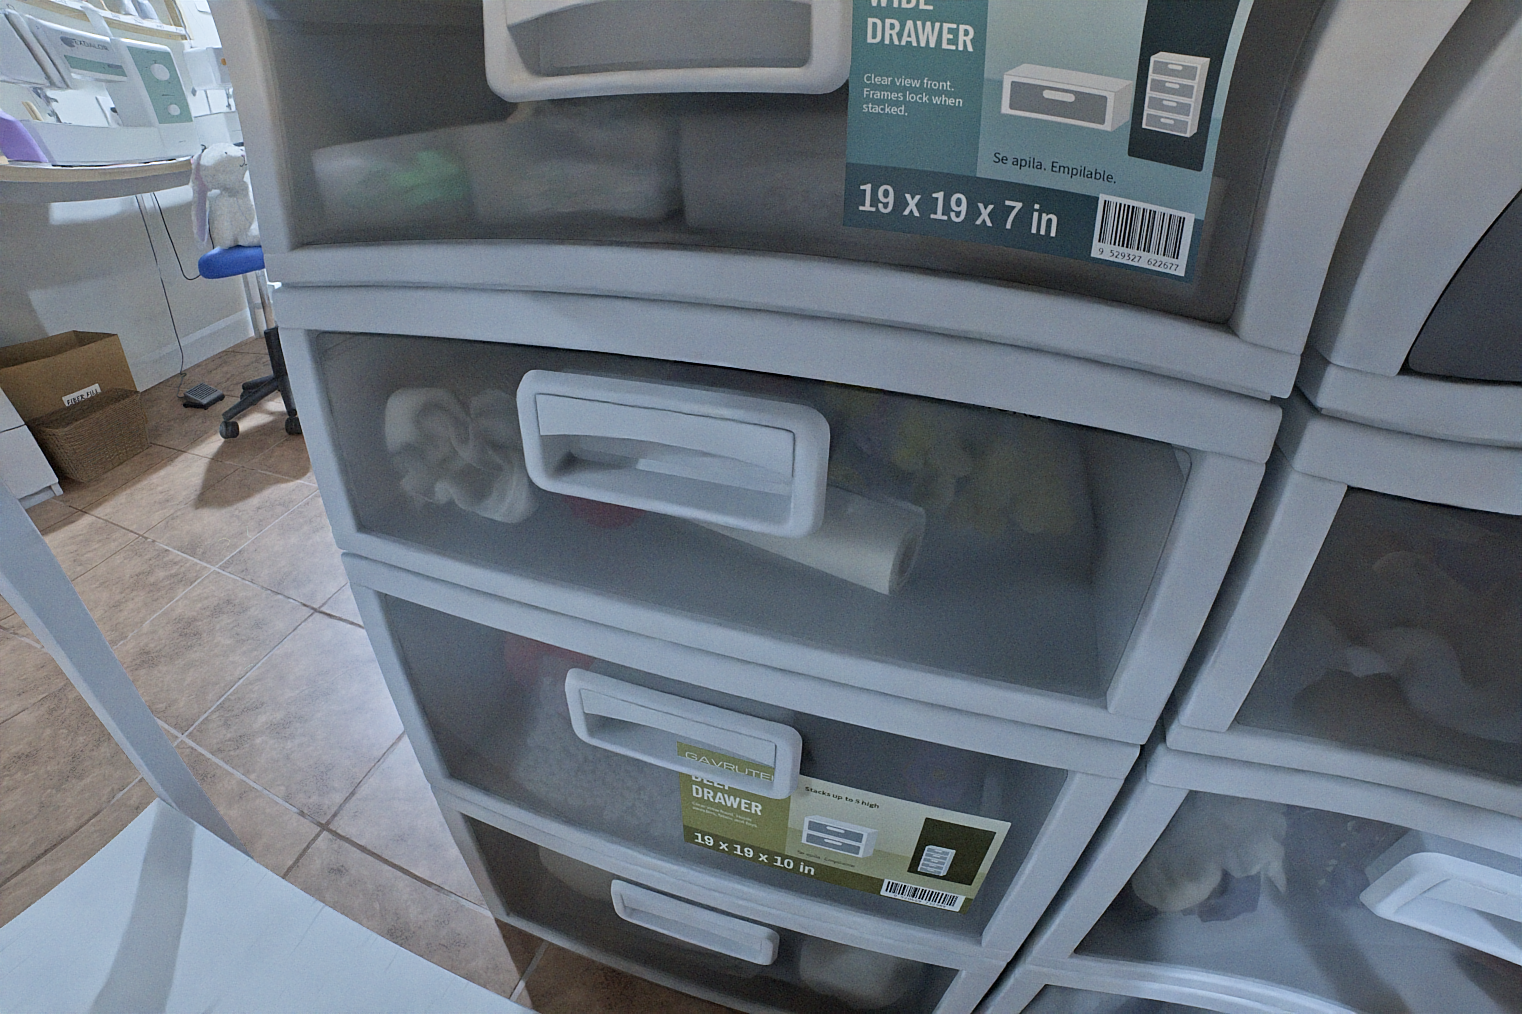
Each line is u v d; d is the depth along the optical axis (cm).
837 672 35.1
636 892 55.2
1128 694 30.1
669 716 40.8
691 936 56.9
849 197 24.0
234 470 157.4
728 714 39.8
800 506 30.5
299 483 151.4
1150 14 17.3
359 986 43.2
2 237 164.6
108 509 142.1
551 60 26.1
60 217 174.4
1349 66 16.0
